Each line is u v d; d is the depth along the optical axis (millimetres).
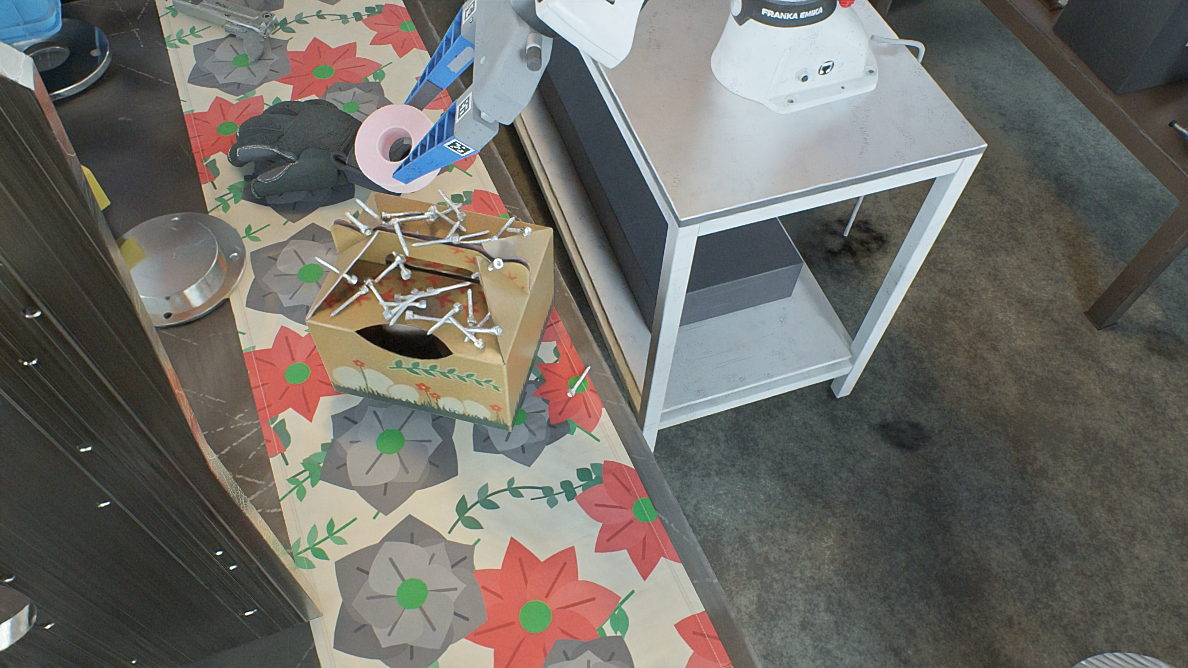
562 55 1814
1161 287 1835
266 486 860
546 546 833
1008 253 1875
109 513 532
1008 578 1470
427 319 811
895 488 1557
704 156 1086
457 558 824
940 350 1727
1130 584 1471
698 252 1526
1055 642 1413
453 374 827
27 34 1070
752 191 1055
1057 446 1615
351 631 783
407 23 1270
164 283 966
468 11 683
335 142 1032
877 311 1417
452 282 842
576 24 529
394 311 810
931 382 1685
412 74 1208
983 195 1969
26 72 309
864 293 1802
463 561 822
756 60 1108
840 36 1101
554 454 888
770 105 1135
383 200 898
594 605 803
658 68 1177
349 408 911
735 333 1554
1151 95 1611
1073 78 1663
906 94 1163
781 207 1075
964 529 1517
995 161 2032
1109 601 1454
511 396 855
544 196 1774
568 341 966
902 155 1097
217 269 993
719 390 1486
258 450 882
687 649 783
